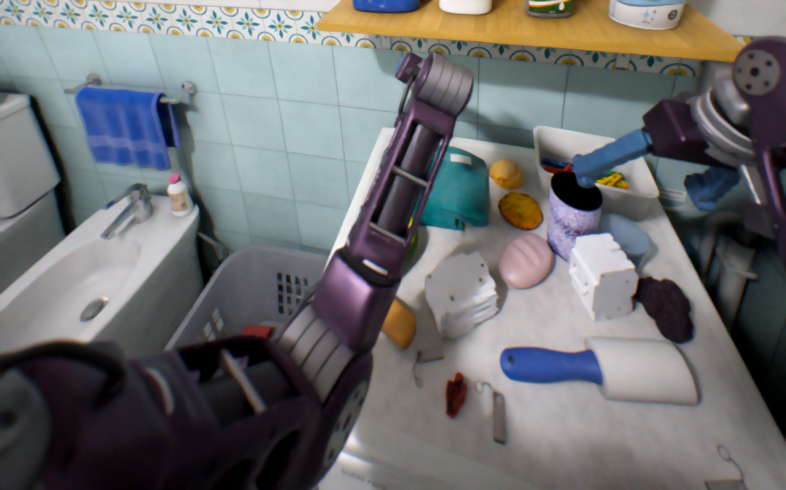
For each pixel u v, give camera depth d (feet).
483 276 1.925
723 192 1.544
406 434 1.590
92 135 4.053
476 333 1.862
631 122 2.857
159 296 4.036
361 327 1.233
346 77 3.386
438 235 2.296
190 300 4.597
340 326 1.256
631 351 1.665
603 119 2.904
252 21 3.415
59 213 5.037
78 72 4.221
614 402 1.660
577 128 2.985
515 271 2.011
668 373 1.618
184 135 4.201
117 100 3.791
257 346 1.151
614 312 1.893
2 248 4.387
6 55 4.376
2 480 0.500
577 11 2.371
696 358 1.790
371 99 3.404
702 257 2.965
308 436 1.059
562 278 2.070
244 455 0.842
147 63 3.936
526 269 2.016
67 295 4.041
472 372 1.740
